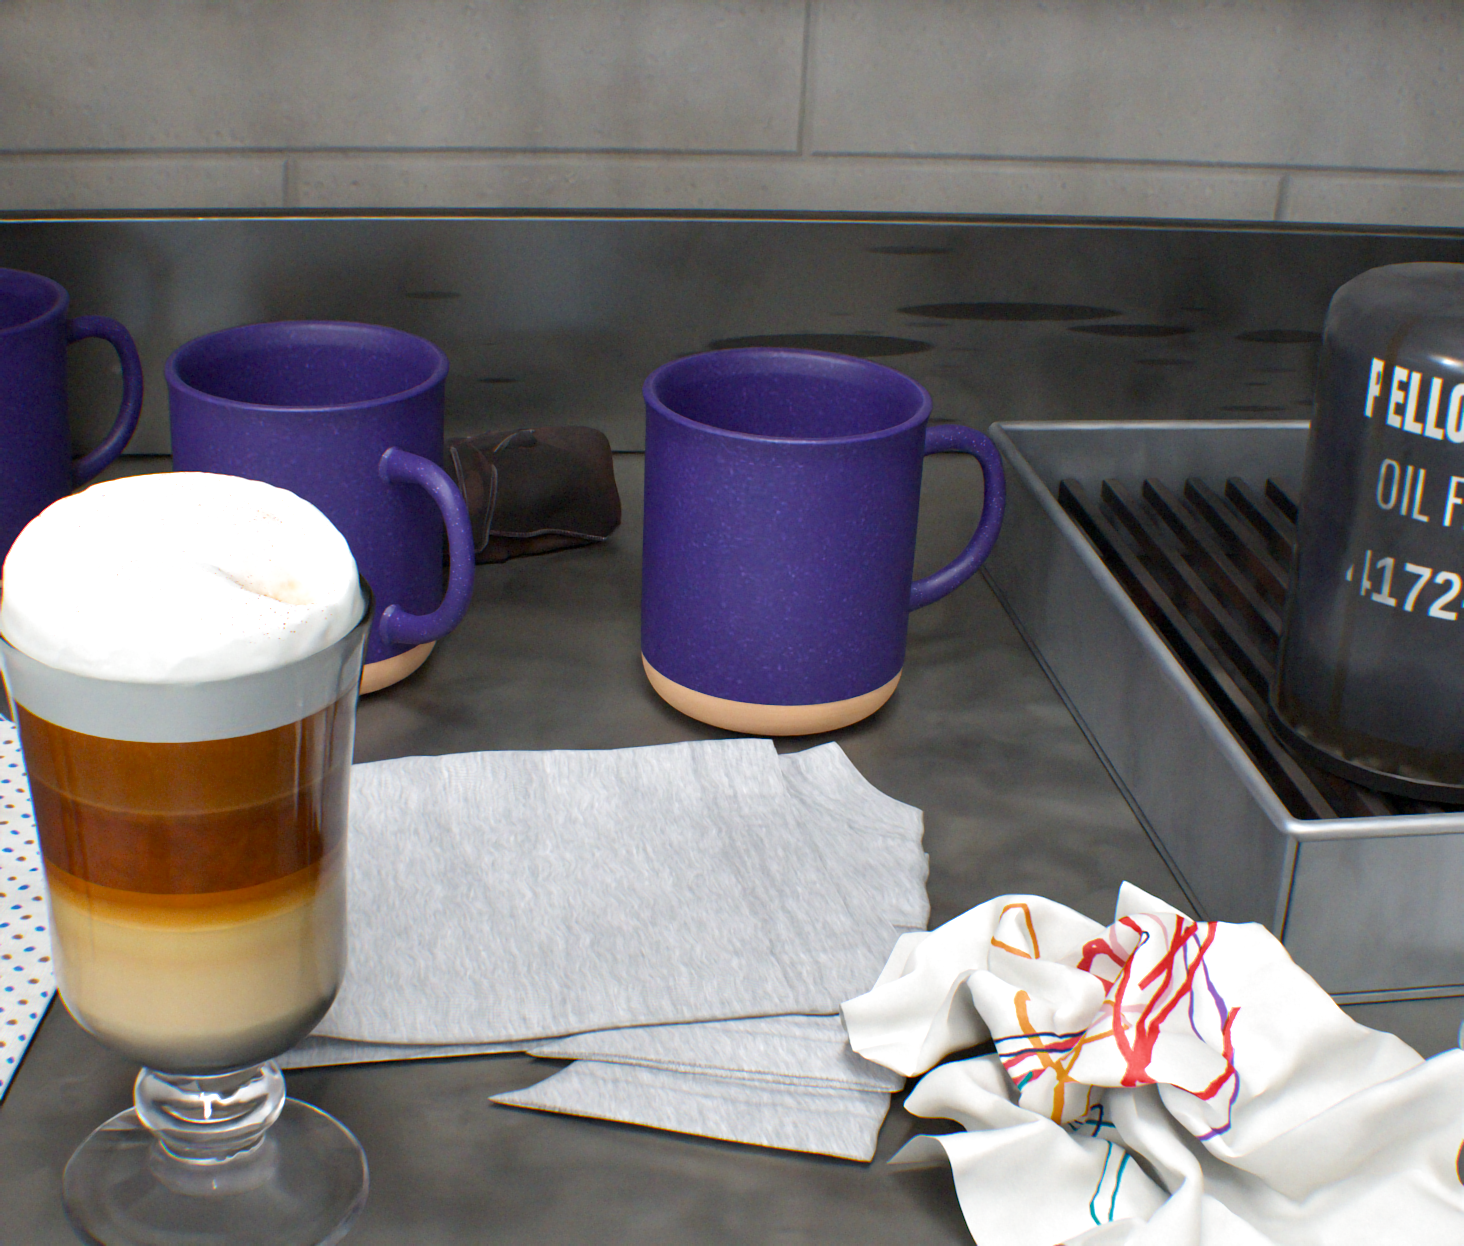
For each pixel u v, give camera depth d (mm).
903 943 639
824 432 818
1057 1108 563
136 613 465
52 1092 595
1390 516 662
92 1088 598
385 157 978
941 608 886
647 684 819
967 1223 554
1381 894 645
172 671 465
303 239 955
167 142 964
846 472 743
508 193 991
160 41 947
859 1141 588
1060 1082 559
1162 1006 570
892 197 1012
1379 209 1040
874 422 805
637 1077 609
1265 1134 566
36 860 688
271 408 741
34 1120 584
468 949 645
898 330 1002
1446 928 653
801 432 820
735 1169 583
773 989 637
